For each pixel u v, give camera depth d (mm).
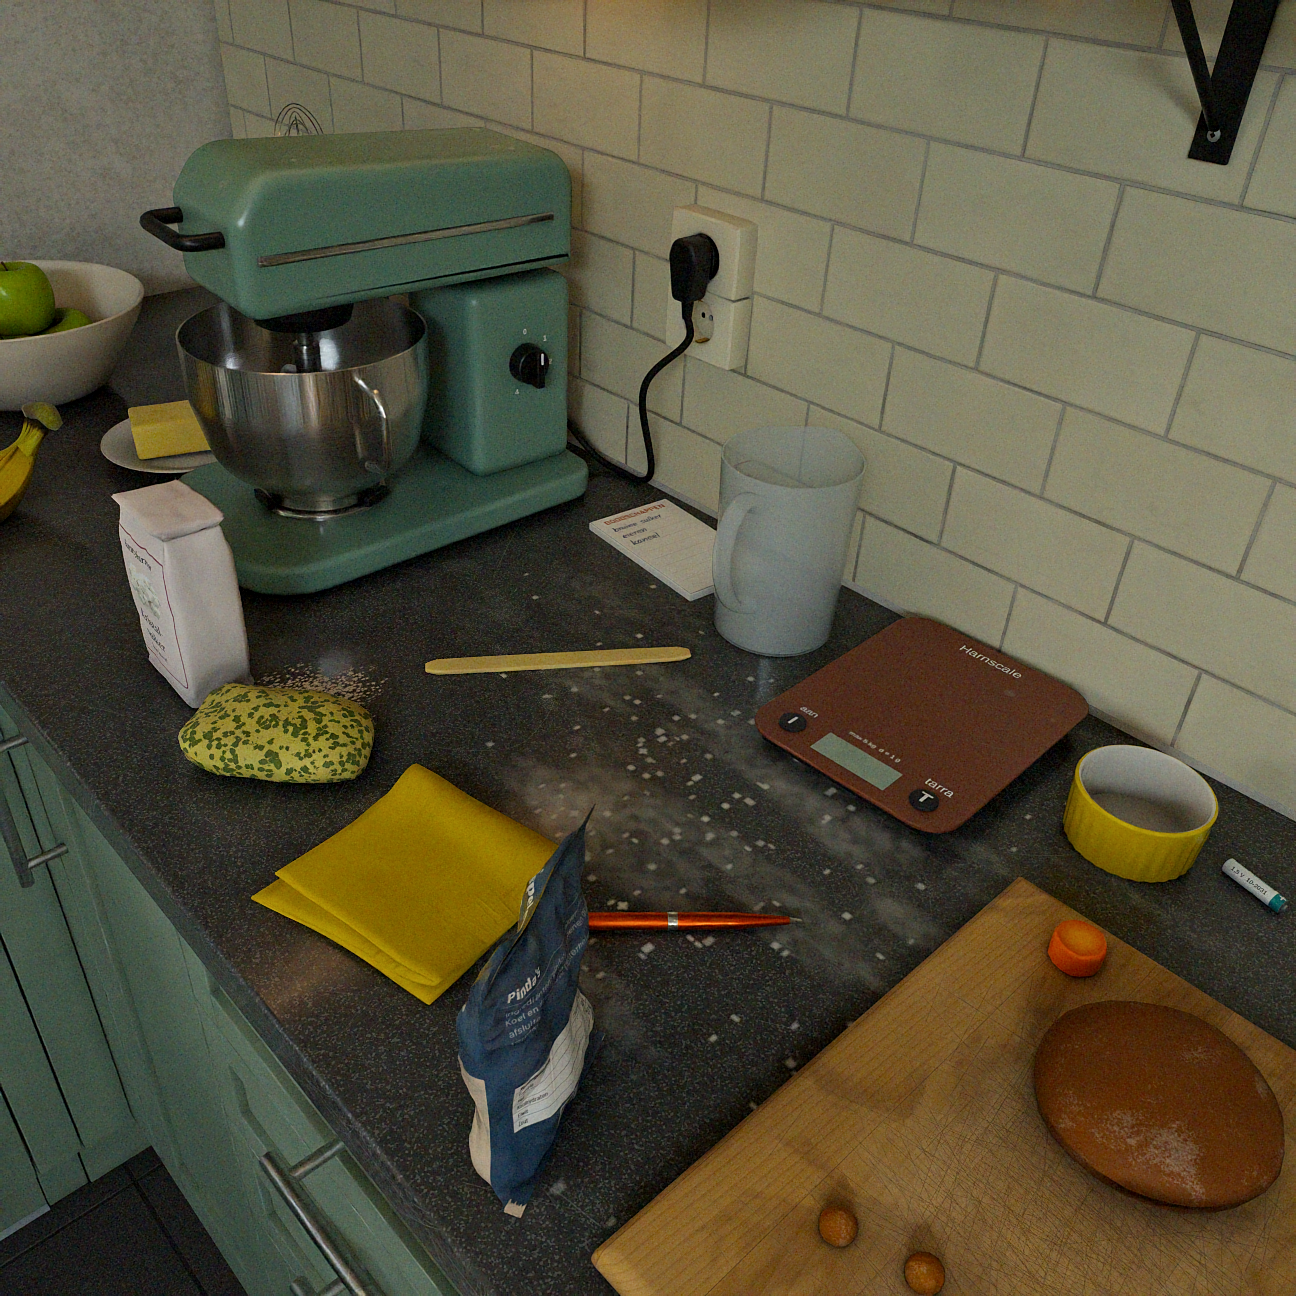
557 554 1067
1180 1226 548
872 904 731
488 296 1020
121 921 1028
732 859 758
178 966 875
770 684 918
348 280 923
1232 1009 677
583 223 1129
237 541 992
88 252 1510
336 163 886
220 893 713
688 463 1145
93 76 1425
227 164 878
